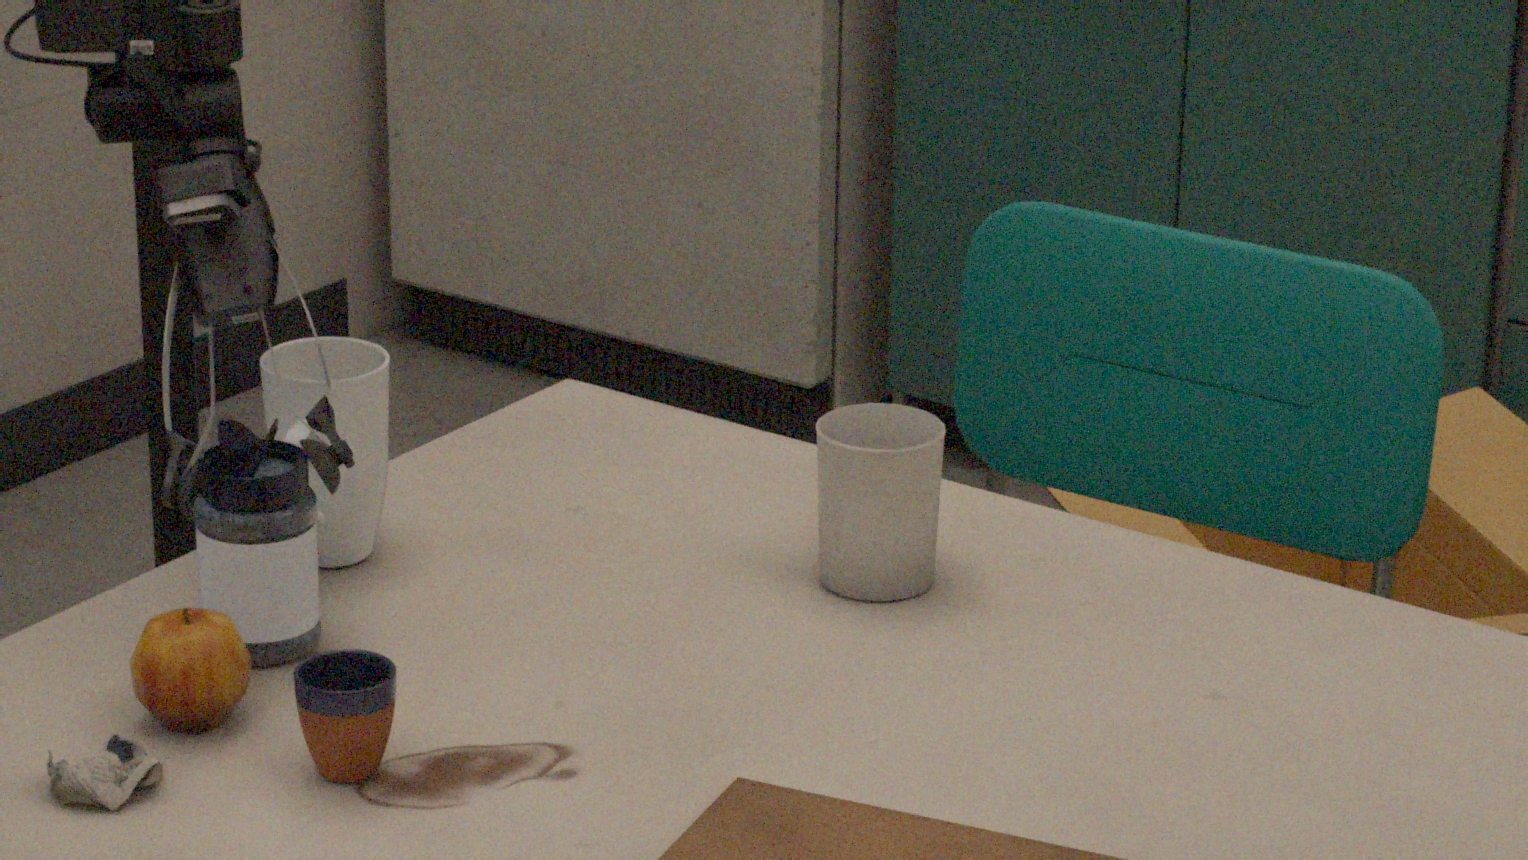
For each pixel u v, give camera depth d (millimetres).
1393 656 2267
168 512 2743
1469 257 3994
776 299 4479
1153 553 2413
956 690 2211
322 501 2337
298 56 4682
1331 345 2700
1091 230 2793
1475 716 2188
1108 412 2816
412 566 2376
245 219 2294
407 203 4795
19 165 4308
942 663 2247
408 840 2020
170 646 2113
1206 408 2770
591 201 4607
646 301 4604
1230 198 4148
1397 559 3856
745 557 2397
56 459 4464
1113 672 2238
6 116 4272
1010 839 2021
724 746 2135
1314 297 2701
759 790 2072
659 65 4475
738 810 2049
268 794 2070
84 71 4363
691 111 4468
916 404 4567
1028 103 4269
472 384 4770
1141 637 2287
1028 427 2859
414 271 4825
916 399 4564
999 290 2845
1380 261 4060
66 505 4366
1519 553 3599
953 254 4399
